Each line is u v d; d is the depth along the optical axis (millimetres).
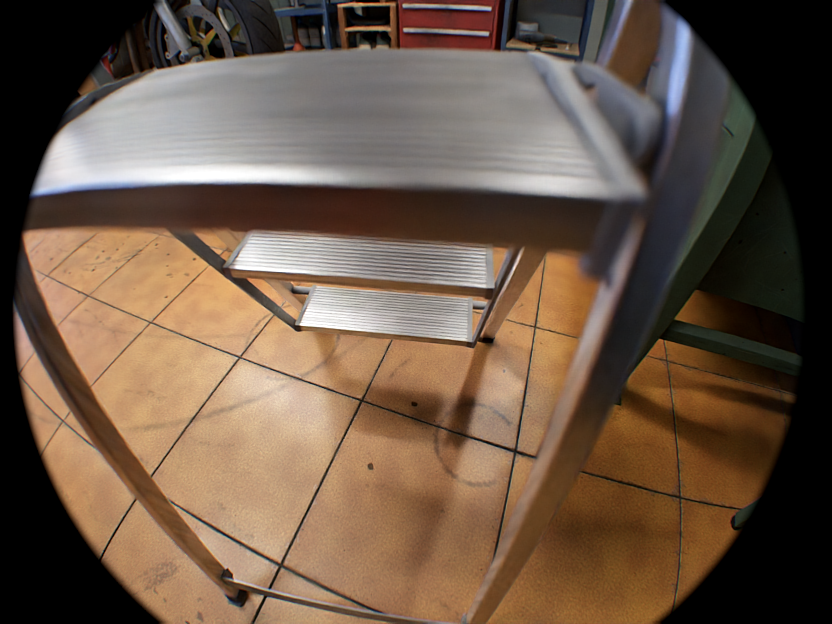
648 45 179
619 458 649
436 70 183
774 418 671
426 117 128
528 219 97
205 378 792
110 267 1089
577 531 566
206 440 690
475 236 104
